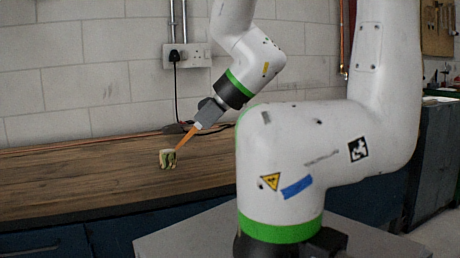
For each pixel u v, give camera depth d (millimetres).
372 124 376
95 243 682
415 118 377
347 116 370
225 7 589
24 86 1086
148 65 1288
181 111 1391
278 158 345
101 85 1221
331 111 374
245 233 402
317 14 1601
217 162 869
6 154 985
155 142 1118
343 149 355
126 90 1270
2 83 1044
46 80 1121
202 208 787
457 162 1801
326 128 356
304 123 356
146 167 842
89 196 651
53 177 760
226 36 681
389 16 354
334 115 369
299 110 371
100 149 1039
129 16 1212
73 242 656
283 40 1542
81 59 1166
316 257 353
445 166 1716
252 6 592
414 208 1628
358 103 404
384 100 373
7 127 1082
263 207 367
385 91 370
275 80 1567
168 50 1268
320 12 1608
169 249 462
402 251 406
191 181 750
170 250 459
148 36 1263
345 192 1014
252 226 386
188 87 1383
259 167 358
